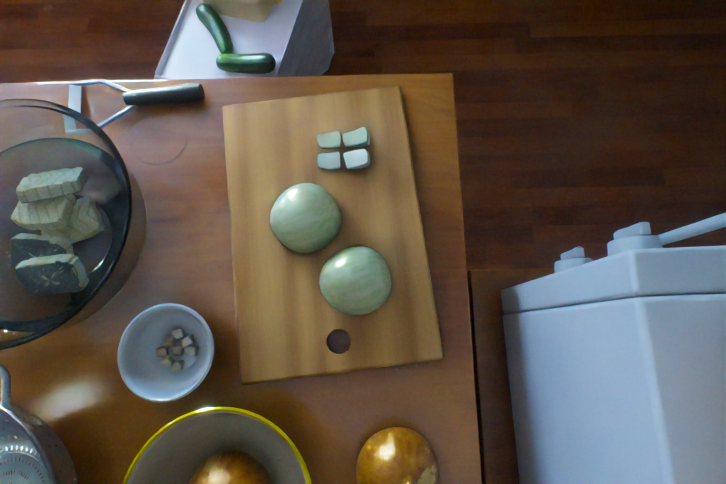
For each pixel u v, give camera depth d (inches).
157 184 17.86
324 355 15.75
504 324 20.08
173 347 16.21
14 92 18.74
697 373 9.83
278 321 16.00
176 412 16.03
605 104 57.75
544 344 15.63
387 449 13.89
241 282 16.30
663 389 9.77
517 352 18.48
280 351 15.78
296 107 17.78
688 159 56.12
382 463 13.62
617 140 56.69
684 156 56.20
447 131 18.30
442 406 16.05
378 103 17.80
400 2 61.09
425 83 18.77
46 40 60.04
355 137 17.08
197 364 15.98
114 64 59.23
